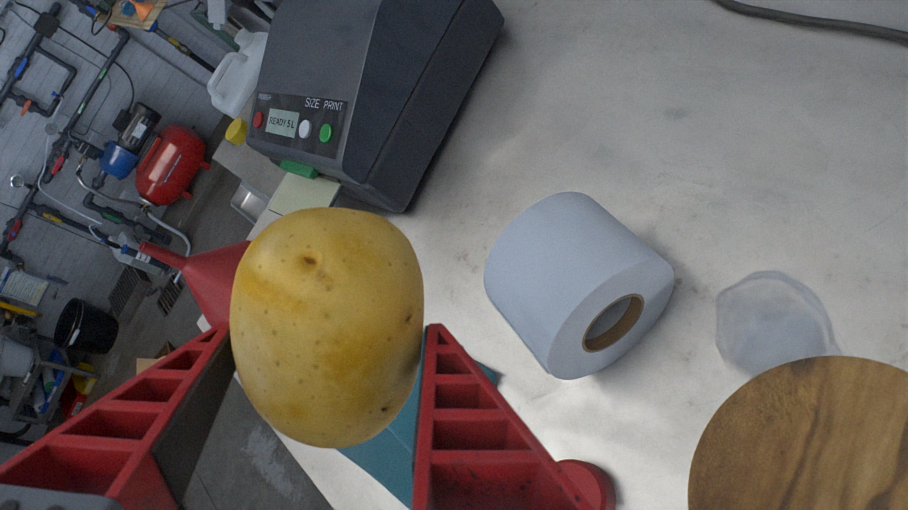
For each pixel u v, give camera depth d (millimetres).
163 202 2676
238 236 2437
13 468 110
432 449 122
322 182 527
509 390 392
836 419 217
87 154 2351
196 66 2869
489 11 517
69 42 2384
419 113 493
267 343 140
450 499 122
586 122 443
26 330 2608
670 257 360
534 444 119
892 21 324
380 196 490
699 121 384
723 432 242
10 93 2232
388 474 423
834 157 320
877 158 304
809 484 214
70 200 2650
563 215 316
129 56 2589
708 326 329
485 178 484
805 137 335
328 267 138
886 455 201
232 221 2523
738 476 231
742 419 239
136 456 114
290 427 150
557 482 110
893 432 202
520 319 318
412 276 153
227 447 1931
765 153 347
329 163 463
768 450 228
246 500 1772
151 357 2509
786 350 298
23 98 2271
